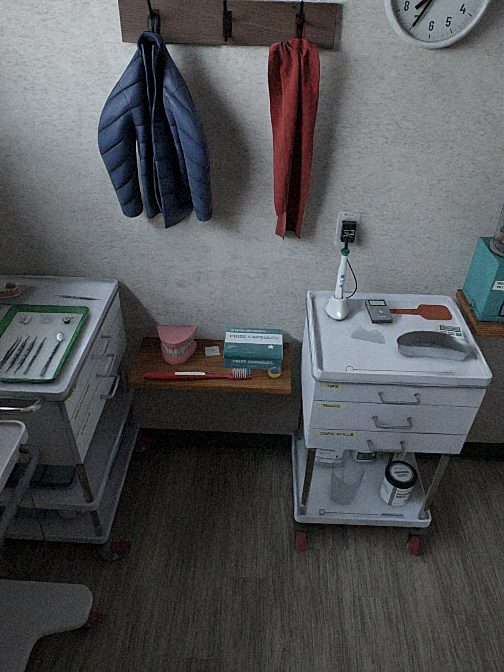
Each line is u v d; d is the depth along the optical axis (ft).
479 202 4.942
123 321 5.991
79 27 4.150
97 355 4.848
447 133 4.560
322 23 4.025
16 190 5.043
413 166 4.756
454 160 4.705
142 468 6.957
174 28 4.084
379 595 5.630
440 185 4.856
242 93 4.424
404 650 5.171
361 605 5.537
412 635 5.291
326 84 4.354
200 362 5.755
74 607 4.997
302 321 5.896
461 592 5.671
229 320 5.926
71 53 4.272
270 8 3.975
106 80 4.396
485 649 5.185
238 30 4.078
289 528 6.281
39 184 4.998
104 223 5.232
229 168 4.836
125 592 5.586
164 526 6.257
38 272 5.621
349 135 4.608
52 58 4.300
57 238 5.356
